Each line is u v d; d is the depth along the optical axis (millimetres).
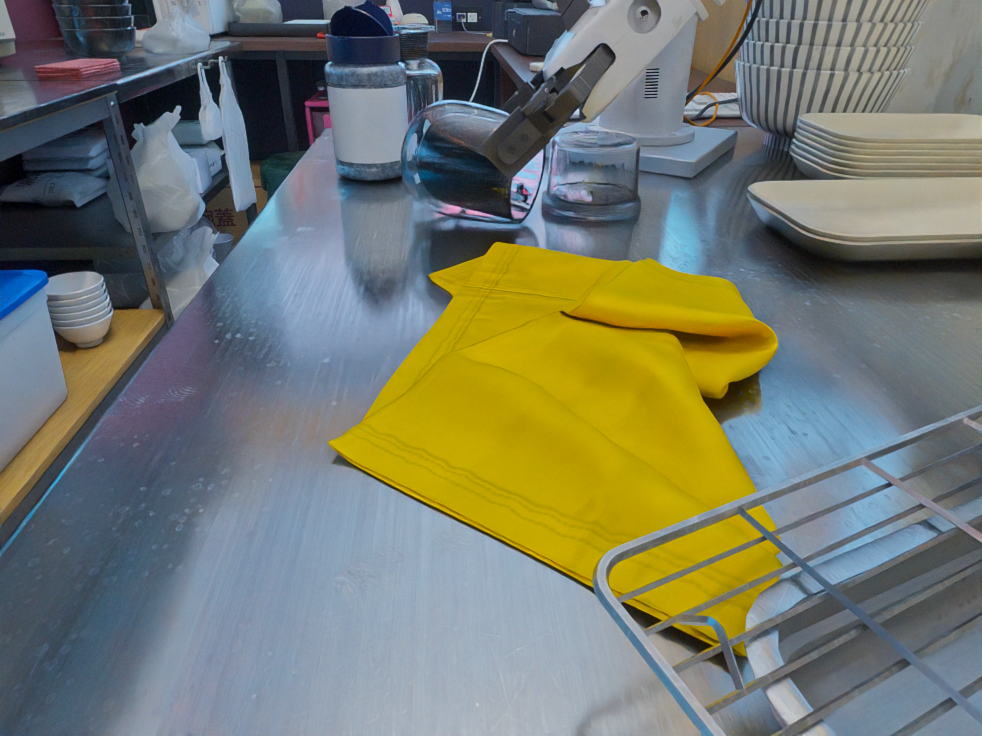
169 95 2628
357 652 195
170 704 180
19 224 1566
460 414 290
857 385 328
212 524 240
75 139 1887
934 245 453
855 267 466
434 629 202
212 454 275
